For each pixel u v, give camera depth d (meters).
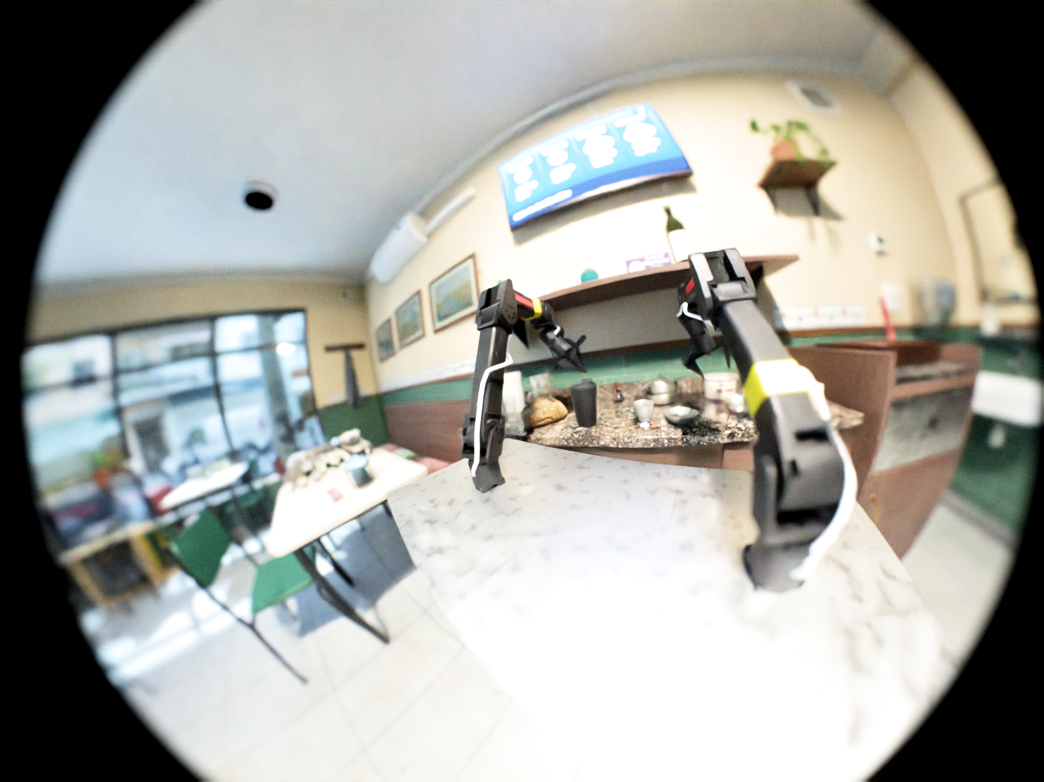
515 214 0.850
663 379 0.642
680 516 0.192
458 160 0.939
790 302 0.408
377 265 1.489
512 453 0.504
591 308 0.874
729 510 0.164
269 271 0.969
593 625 0.099
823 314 0.315
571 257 0.859
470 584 0.156
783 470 0.076
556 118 0.624
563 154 0.639
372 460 0.917
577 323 0.922
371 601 0.564
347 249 1.434
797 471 0.068
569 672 0.063
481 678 0.299
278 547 0.220
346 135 0.385
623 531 0.201
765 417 0.114
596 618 0.105
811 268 0.303
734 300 0.177
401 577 0.774
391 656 0.312
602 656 0.071
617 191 0.661
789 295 0.403
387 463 0.867
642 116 0.391
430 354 1.529
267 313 1.105
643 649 0.067
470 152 0.891
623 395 0.806
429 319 1.461
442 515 0.281
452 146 0.797
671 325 0.718
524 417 0.685
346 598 0.526
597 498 0.278
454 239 1.188
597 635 0.090
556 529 0.231
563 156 0.643
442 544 0.217
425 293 1.439
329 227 1.026
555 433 0.595
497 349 0.396
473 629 0.104
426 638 0.442
